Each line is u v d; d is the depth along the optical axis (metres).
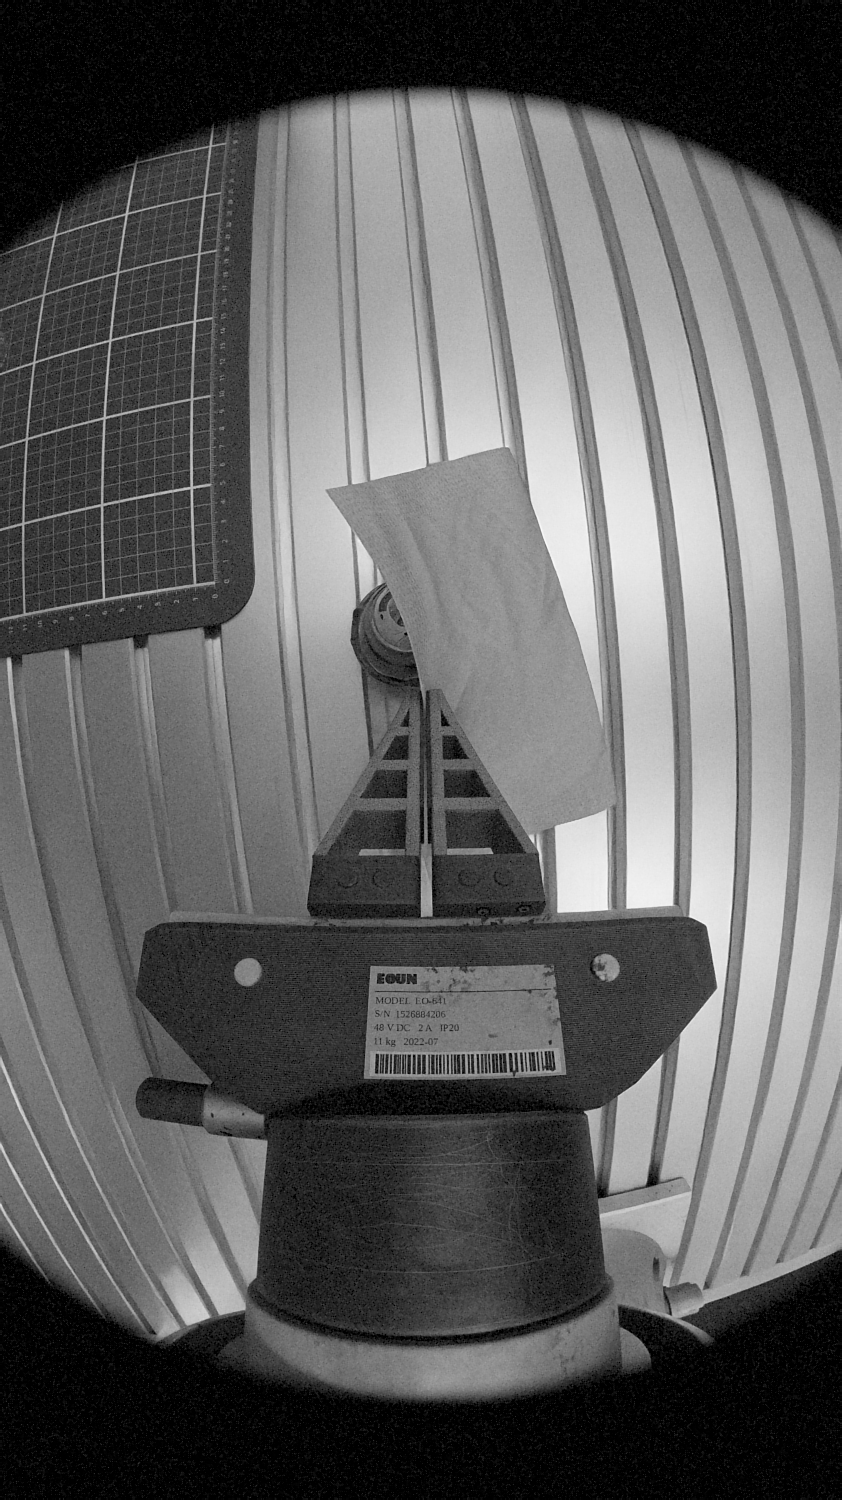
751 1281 0.303
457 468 0.187
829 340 0.227
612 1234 0.254
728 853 0.252
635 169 0.211
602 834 0.247
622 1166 0.271
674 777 0.247
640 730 0.243
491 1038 0.082
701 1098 0.268
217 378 0.213
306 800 0.250
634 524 0.233
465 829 0.130
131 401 0.211
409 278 0.214
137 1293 0.268
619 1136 0.268
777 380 0.229
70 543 0.216
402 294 0.215
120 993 0.242
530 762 0.226
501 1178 0.057
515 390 0.224
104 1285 0.266
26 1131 0.248
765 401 0.231
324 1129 0.063
